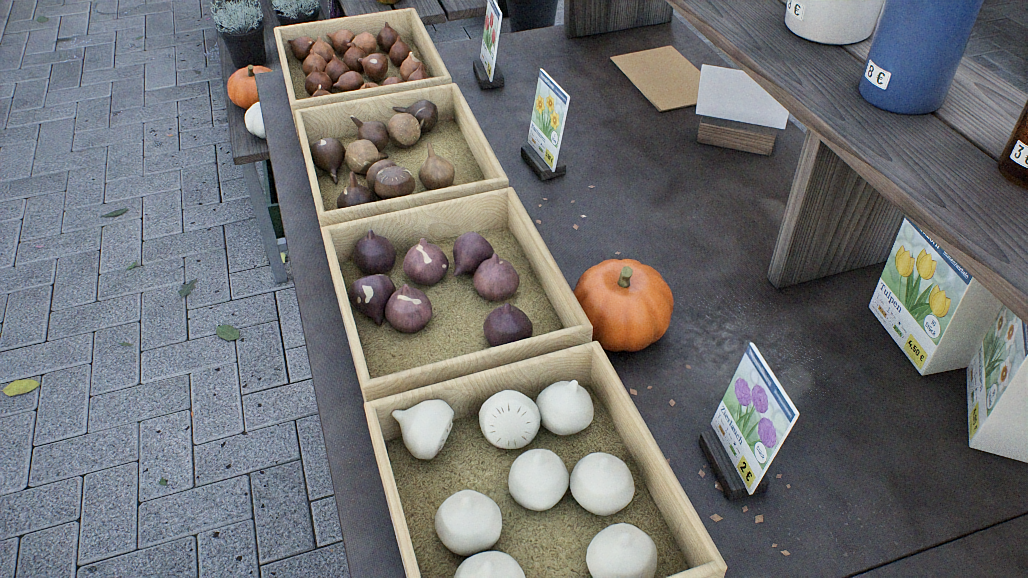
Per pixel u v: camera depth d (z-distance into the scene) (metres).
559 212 1.078
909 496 0.756
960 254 0.659
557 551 0.678
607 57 1.397
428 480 0.731
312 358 0.890
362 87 1.184
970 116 0.796
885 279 0.899
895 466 0.780
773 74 0.861
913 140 0.765
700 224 1.056
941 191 0.706
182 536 1.573
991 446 0.783
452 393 0.758
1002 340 0.775
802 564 0.707
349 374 0.872
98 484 1.658
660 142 1.200
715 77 1.127
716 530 0.732
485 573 0.613
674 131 1.222
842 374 0.866
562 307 0.863
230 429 1.757
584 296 0.865
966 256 0.654
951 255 0.669
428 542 0.688
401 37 1.375
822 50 0.900
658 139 1.206
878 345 0.896
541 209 1.083
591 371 0.807
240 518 1.600
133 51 3.068
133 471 1.680
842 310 0.937
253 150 1.750
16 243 2.233
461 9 1.684
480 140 1.058
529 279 0.931
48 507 1.620
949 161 0.739
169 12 3.318
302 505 1.618
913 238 0.840
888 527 0.732
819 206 0.887
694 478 0.772
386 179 0.967
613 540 0.637
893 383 0.856
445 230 0.980
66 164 2.512
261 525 1.586
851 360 0.880
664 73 1.344
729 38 0.923
